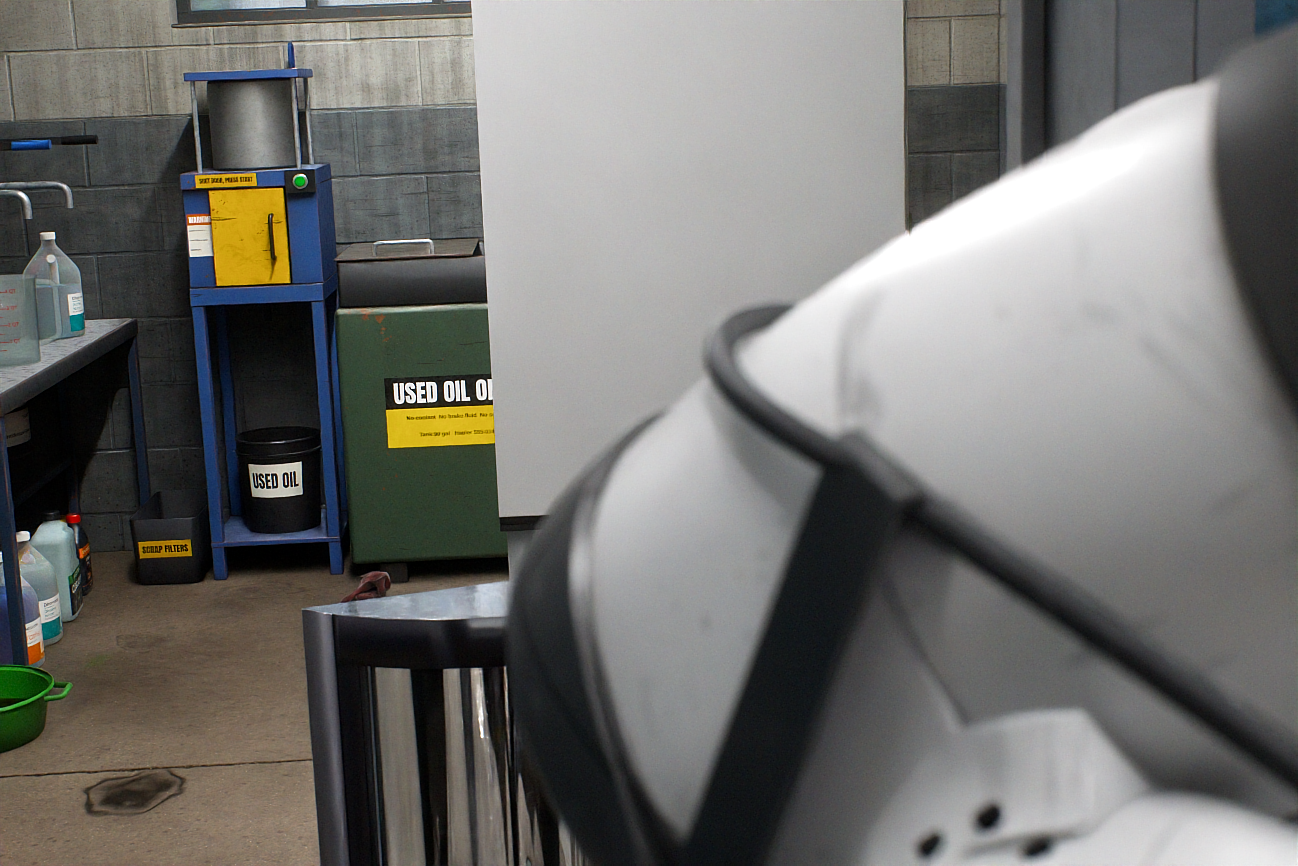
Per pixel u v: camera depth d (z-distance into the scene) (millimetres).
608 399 2769
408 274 5181
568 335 2748
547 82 2677
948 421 261
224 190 5235
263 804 3720
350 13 5670
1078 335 250
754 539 285
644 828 306
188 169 5630
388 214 5682
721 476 295
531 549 342
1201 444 238
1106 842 240
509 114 2683
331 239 5543
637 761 305
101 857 3494
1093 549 247
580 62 2675
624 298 2742
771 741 273
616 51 2675
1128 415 243
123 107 5588
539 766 327
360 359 5199
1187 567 242
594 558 321
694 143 2706
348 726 1583
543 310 2739
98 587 5422
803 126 2710
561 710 318
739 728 281
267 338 5737
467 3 5680
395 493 5276
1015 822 250
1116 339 246
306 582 5386
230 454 5721
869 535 256
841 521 262
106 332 5352
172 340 5726
